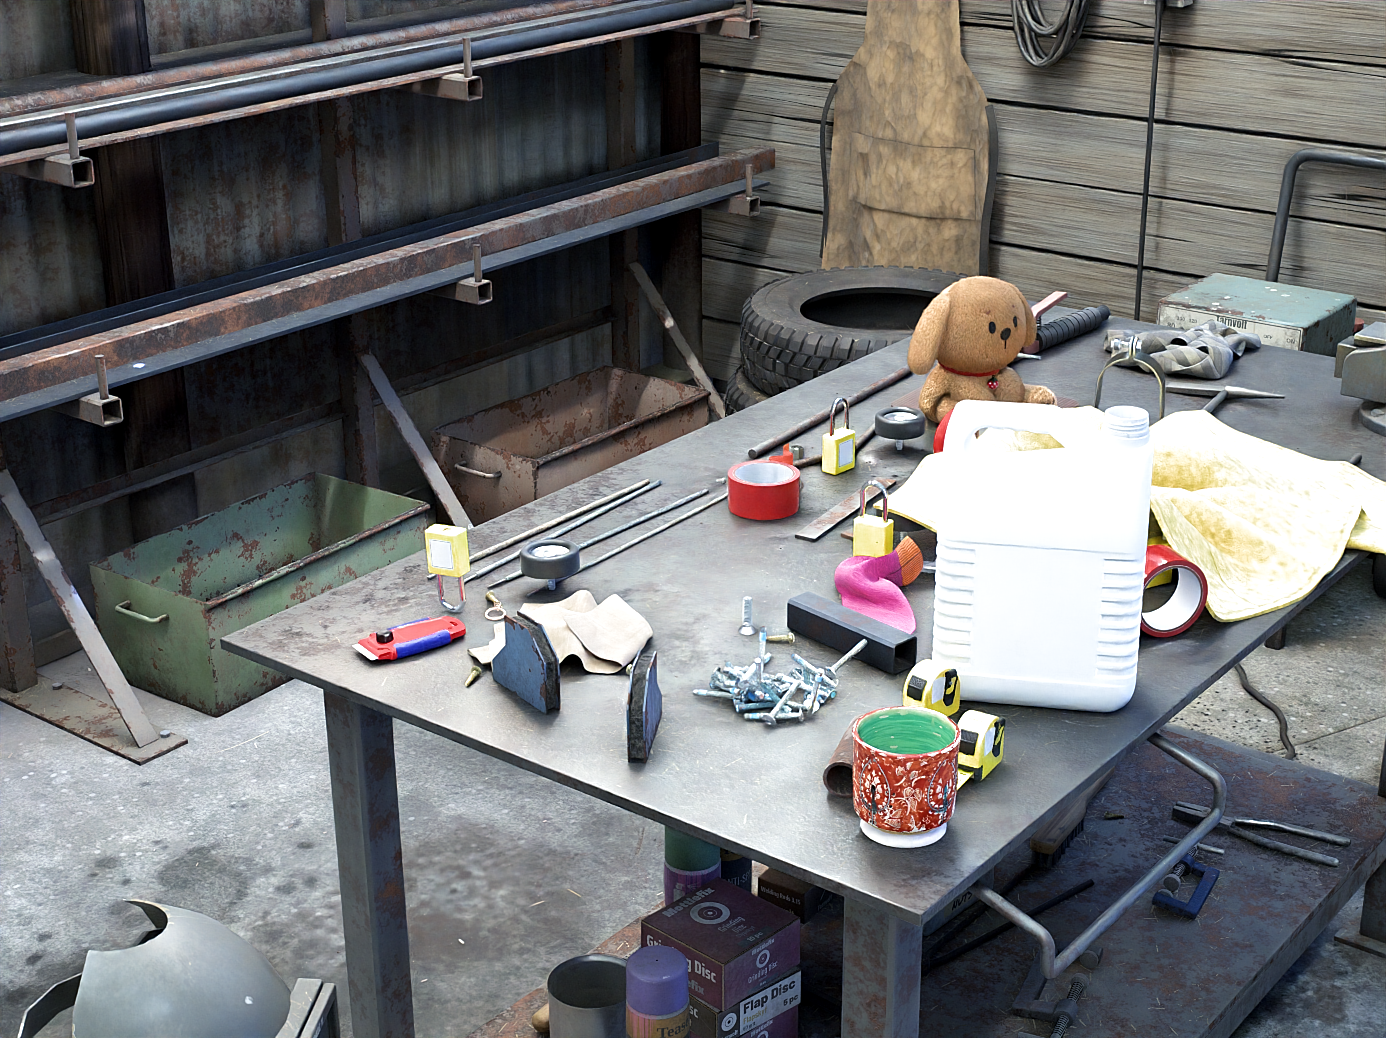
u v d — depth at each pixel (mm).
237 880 3078
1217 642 1965
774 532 2230
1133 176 4268
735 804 1689
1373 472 2383
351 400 4149
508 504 4198
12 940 2936
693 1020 2232
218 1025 1585
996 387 2515
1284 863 2662
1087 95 4277
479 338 4708
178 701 3612
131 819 3248
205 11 3894
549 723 1823
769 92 4774
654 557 2169
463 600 2030
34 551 3480
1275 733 3482
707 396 4513
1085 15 4180
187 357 3404
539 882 3067
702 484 2365
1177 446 2255
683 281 5099
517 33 3957
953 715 1831
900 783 1593
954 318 2463
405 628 1978
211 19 3912
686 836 2323
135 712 3470
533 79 4659
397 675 1914
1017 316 2492
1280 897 2587
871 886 1572
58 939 2938
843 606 1972
